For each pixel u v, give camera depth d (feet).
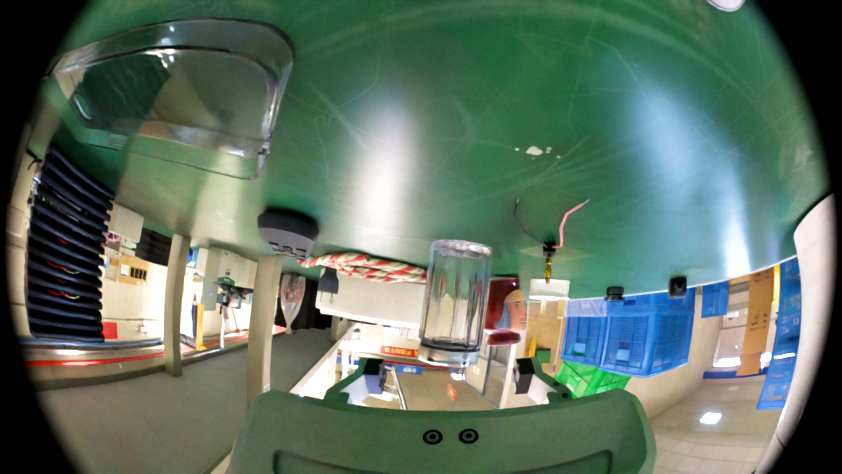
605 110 0.165
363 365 0.527
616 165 0.231
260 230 0.582
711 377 7.779
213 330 21.781
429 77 0.179
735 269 0.423
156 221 1.094
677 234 0.346
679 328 3.989
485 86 0.179
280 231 0.559
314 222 0.645
